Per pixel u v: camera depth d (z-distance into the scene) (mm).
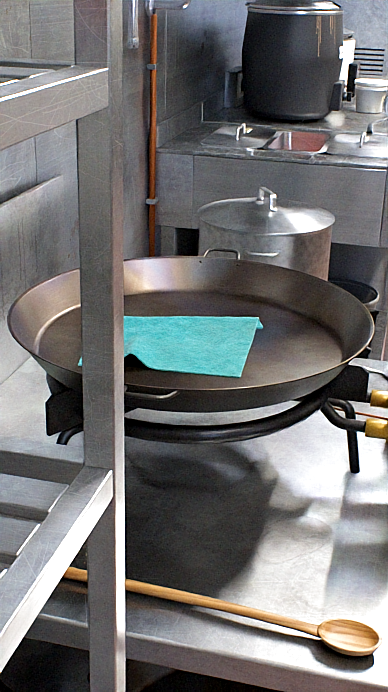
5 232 1604
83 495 775
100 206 724
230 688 1569
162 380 1266
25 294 1426
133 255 2459
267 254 1955
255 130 2742
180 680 1584
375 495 1343
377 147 2537
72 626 1071
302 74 2835
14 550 700
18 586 661
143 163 2445
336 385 1355
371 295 2824
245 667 1027
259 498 1327
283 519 1278
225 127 2777
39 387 1649
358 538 1241
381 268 2954
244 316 1503
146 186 2498
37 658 1592
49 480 841
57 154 1868
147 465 1405
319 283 1524
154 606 1099
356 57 4056
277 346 1389
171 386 1249
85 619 1074
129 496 1322
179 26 2619
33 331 1392
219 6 3053
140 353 1311
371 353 2169
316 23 2792
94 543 855
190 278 1616
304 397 1373
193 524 1261
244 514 1287
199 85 2924
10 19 1592
